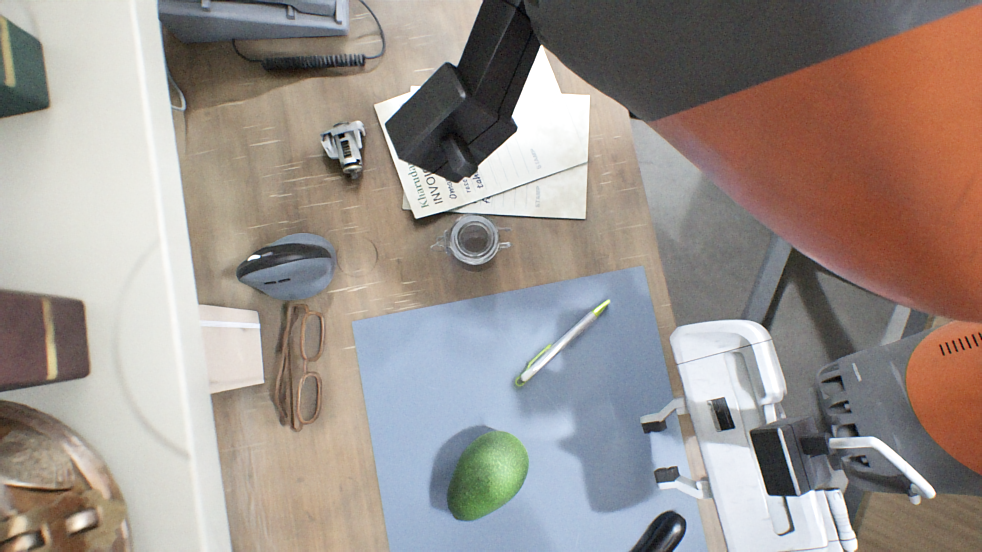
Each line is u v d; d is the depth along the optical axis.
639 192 0.688
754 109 0.151
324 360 0.665
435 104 0.250
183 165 0.691
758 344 0.465
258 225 0.683
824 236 0.161
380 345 0.666
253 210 0.685
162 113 0.232
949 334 0.401
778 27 0.136
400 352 0.665
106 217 0.216
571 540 0.642
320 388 0.657
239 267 0.620
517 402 0.659
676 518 0.628
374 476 0.651
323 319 0.664
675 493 0.648
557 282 0.674
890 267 0.151
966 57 0.115
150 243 0.215
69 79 0.222
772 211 0.172
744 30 0.143
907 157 0.129
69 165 0.218
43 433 0.199
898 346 0.424
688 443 0.655
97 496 0.187
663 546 0.621
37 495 0.180
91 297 0.213
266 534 0.644
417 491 0.648
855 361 0.435
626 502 0.647
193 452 0.208
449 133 0.257
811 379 1.413
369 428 0.656
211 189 0.688
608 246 0.680
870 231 0.147
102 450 0.207
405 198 0.684
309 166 0.691
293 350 0.666
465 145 0.260
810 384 1.412
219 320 0.570
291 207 0.685
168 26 0.666
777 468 0.376
